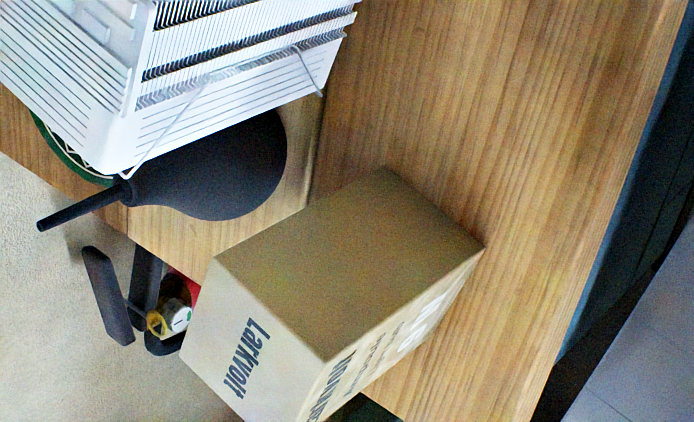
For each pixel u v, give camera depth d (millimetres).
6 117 635
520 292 404
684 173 541
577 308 479
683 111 459
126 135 299
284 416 363
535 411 1376
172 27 274
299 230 379
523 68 359
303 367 343
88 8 278
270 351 353
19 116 623
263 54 325
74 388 904
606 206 374
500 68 367
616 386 483
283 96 359
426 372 463
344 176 448
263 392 366
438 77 388
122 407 987
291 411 359
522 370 421
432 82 392
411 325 397
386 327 364
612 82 336
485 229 404
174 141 323
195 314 376
